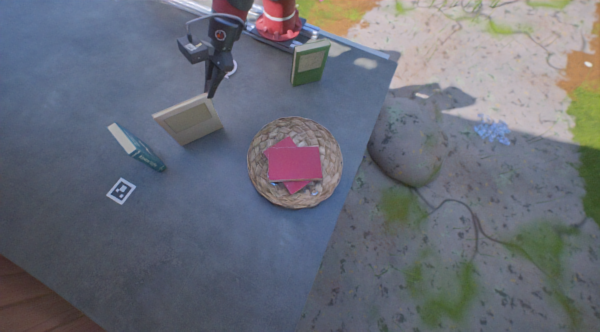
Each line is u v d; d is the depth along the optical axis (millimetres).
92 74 982
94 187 783
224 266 687
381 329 1278
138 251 703
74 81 966
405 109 1530
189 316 638
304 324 1283
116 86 957
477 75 2007
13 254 704
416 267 1399
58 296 859
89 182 790
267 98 935
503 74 2011
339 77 981
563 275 1402
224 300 652
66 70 989
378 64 1012
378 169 1652
